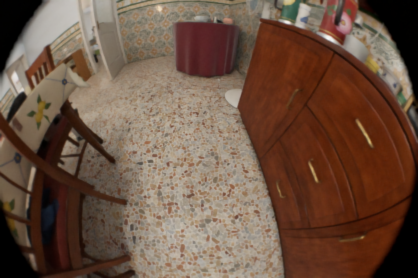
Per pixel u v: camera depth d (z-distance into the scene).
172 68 1.643
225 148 0.892
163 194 0.679
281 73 0.435
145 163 0.781
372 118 0.093
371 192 0.083
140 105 1.116
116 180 0.685
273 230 0.567
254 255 0.482
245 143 0.928
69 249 0.115
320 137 0.301
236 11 1.183
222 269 0.437
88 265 0.151
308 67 0.282
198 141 0.911
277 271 0.388
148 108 1.092
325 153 0.281
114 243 0.444
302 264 0.247
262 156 0.711
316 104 0.298
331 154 0.255
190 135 0.938
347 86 0.156
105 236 0.453
